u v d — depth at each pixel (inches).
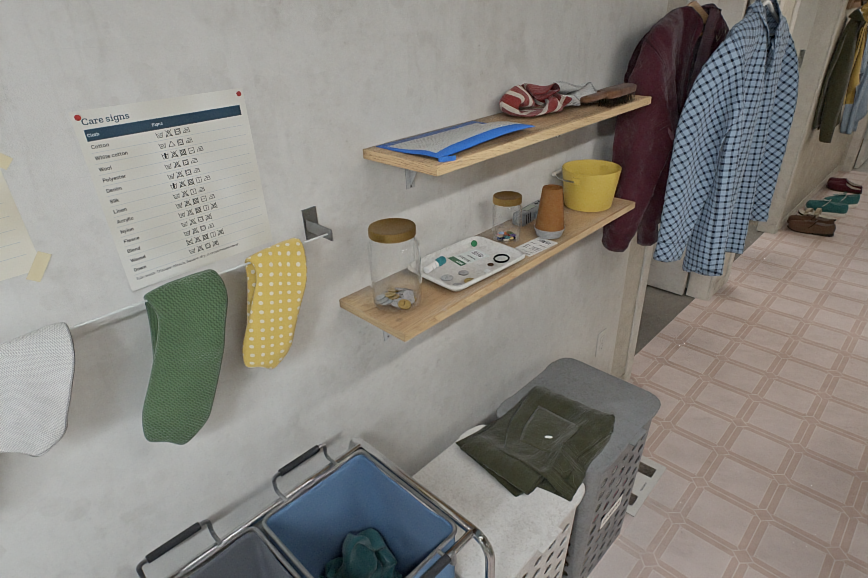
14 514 30.78
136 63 28.14
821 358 107.40
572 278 73.12
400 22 39.40
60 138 26.79
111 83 27.61
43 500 31.69
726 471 83.30
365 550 46.76
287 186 36.86
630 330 96.64
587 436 54.89
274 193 36.31
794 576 68.23
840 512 76.18
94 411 32.20
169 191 31.32
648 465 83.62
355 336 46.24
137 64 28.18
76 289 29.42
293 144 36.19
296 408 43.90
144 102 28.95
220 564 37.46
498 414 61.89
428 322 40.16
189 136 31.16
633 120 59.98
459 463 55.50
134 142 29.20
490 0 45.35
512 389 70.56
